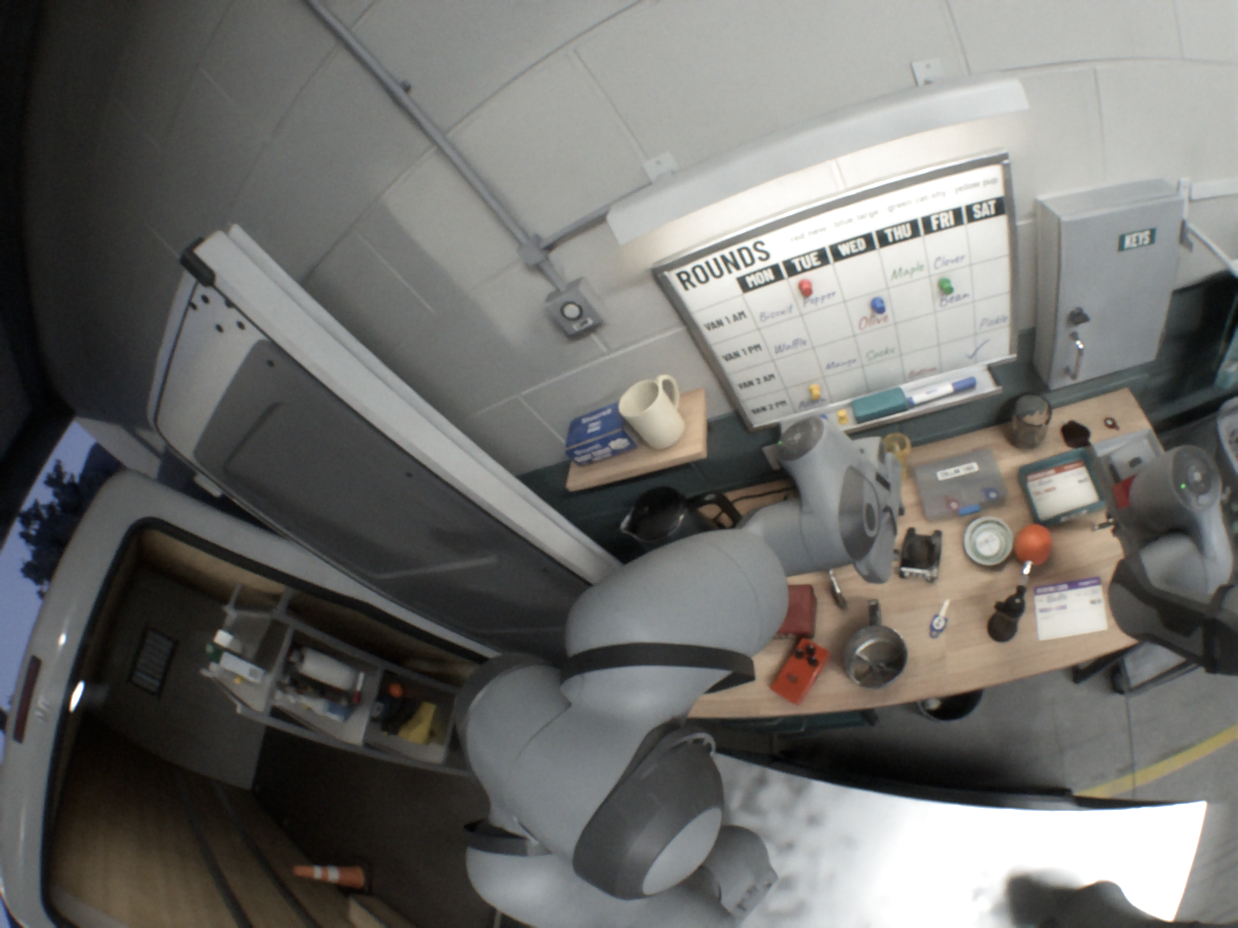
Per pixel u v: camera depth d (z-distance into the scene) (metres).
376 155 0.522
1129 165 0.291
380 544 1.040
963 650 0.597
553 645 1.530
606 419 0.836
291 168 0.525
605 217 0.597
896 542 0.780
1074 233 0.369
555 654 1.686
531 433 1.008
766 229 0.556
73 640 0.629
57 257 0.576
